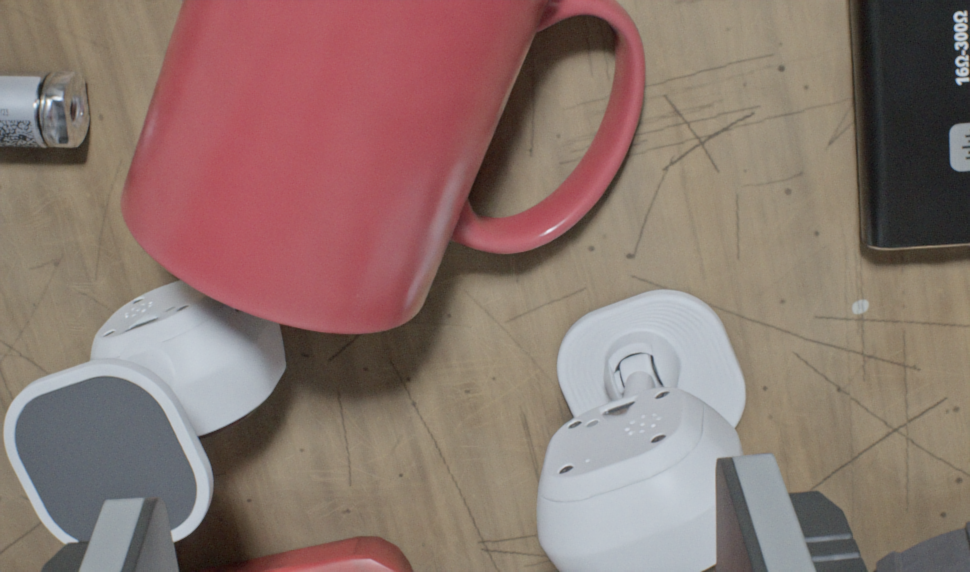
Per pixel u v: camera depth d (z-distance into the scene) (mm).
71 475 382
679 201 429
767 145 420
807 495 190
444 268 445
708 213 429
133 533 186
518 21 357
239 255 363
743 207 427
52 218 457
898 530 455
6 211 458
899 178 402
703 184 426
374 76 345
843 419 445
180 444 374
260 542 487
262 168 355
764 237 429
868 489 452
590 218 434
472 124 366
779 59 411
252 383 420
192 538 490
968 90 391
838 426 446
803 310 435
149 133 376
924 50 389
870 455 448
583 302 443
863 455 448
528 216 425
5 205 458
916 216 405
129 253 457
